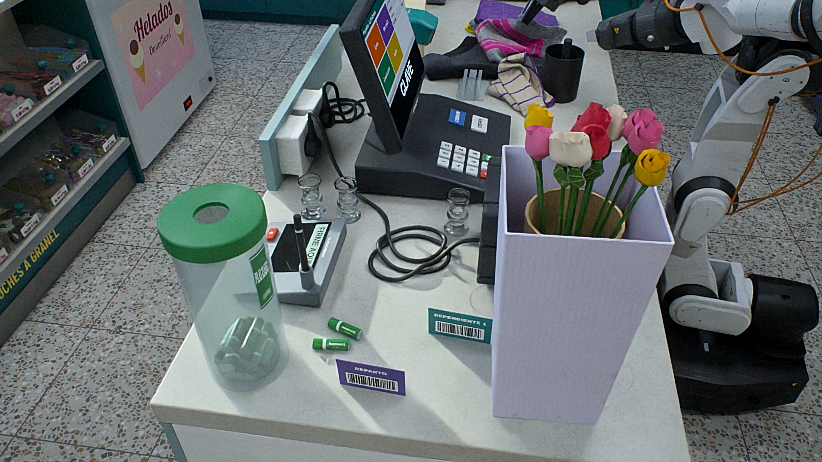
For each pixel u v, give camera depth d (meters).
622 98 3.249
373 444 0.768
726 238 2.407
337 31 1.425
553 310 0.631
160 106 2.760
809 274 2.256
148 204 2.572
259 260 0.695
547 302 0.624
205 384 0.807
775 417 1.808
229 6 3.923
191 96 3.030
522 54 1.380
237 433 0.799
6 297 2.008
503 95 1.365
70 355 1.981
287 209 1.084
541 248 0.577
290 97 1.170
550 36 1.579
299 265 0.935
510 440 0.746
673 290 1.740
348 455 0.793
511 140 1.252
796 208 2.548
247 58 3.615
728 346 1.788
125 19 2.446
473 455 0.751
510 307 0.634
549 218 0.698
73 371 1.933
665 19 1.098
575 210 0.692
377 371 0.768
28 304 2.106
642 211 0.652
